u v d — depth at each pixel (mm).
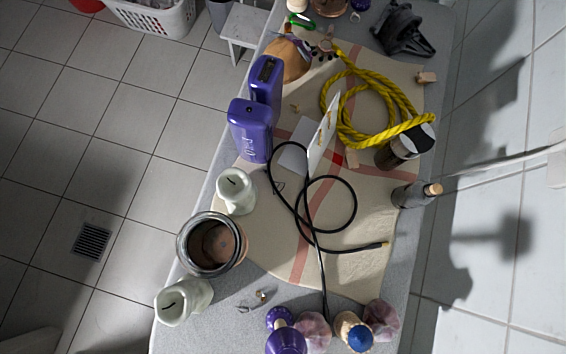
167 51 1535
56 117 1425
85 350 1185
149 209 1332
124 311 1225
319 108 513
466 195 475
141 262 1275
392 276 449
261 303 434
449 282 451
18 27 1545
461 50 648
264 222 462
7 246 1272
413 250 460
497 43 513
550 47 382
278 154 490
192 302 336
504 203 386
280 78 368
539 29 413
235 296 435
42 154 1378
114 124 1426
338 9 546
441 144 613
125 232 1304
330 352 421
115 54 1521
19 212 1309
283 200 464
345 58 516
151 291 1248
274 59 350
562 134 319
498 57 498
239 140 387
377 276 447
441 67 544
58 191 1338
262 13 1314
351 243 459
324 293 434
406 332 527
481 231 414
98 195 1340
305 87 523
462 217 468
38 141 1393
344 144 499
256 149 405
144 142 1409
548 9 402
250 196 403
